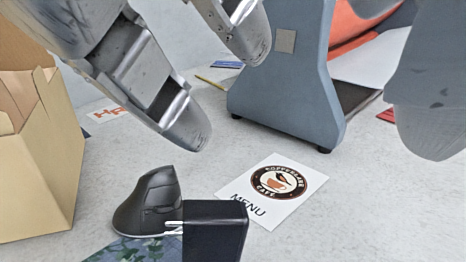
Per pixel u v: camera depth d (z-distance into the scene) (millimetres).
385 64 424
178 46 779
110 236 326
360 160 421
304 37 363
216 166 427
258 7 116
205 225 217
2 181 268
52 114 341
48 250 314
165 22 711
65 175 351
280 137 485
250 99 490
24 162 261
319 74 375
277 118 468
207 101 624
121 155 464
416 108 51
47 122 319
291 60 395
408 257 282
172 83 120
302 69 390
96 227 338
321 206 348
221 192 377
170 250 303
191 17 760
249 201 360
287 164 420
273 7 372
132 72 85
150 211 294
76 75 618
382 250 291
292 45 380
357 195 360
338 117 394
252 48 127
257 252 298
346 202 351
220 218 218
